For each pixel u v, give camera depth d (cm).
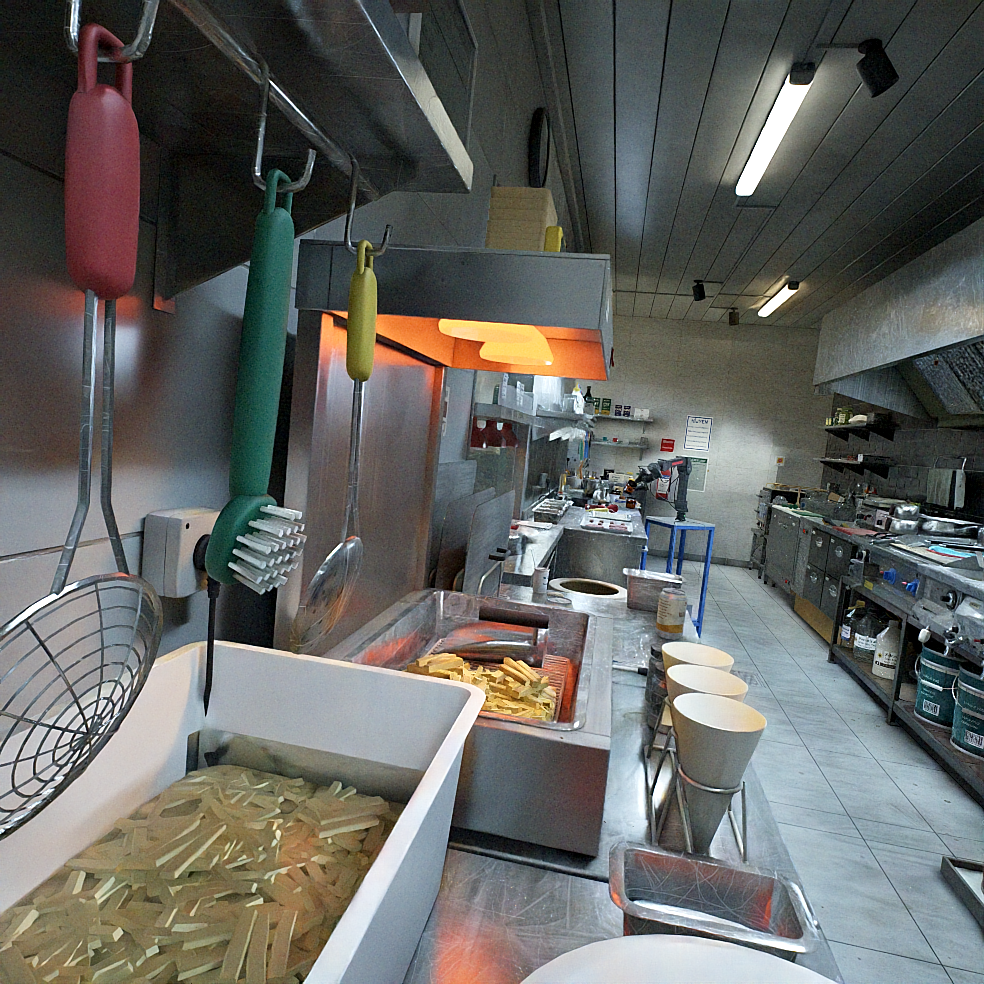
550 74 256.6
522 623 109.1
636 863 65.3
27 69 48.8
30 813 29.8
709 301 693.1
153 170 62.4
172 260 64.8
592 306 68.0
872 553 409.5
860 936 192.2
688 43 258.0
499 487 343.2
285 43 42.8
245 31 41.9
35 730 50.6
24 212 49.9
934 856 236.4
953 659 319.6
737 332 792.9
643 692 124.9
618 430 826.9
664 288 656.8
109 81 50.5
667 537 824.3
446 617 128.9
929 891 216.3
